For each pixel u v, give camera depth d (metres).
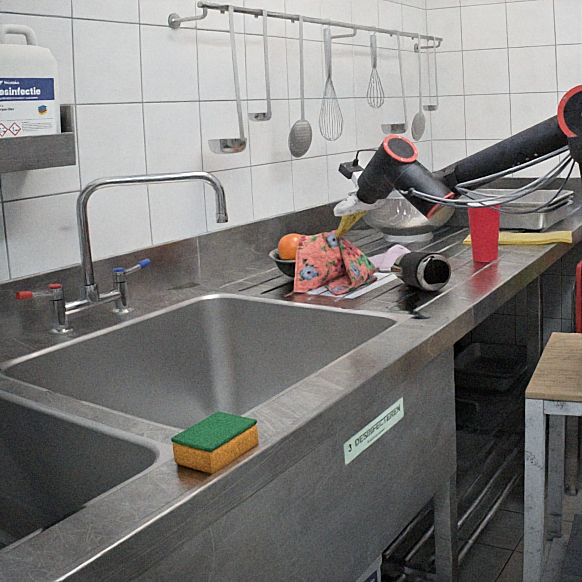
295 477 0.935
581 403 1.329
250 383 1.640
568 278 2.909
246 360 1.639
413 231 2.209
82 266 1.415
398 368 1.179
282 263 1.734
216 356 1.650
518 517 2.052
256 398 1.636
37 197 1.405
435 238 2.281
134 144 1.648
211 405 1.639
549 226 2.392
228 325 1.650
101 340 1.359
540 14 2.881
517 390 3.036
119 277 1.489
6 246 1.334
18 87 1.211
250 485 0.824
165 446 0.866
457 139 3.087
